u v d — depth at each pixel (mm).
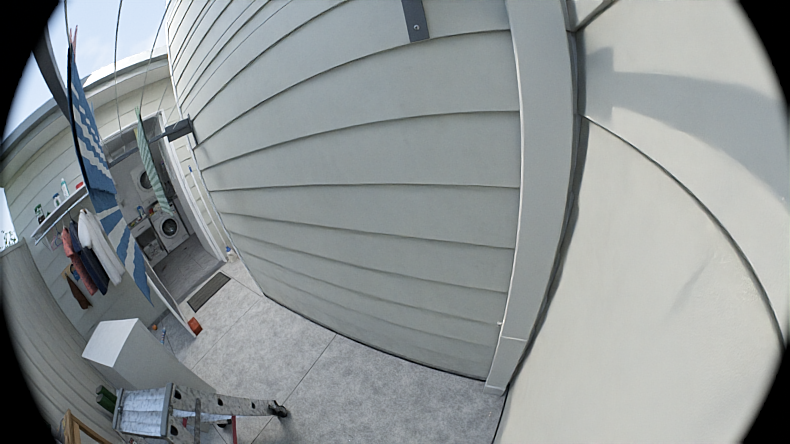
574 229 404
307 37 477
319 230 892
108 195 224
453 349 936
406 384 1077
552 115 318
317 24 447
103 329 538
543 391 343
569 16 236
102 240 935
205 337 1456
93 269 737
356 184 684
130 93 1049
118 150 2145
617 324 154
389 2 361
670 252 94
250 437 784
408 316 935
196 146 1121
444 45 382
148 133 2710
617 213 200
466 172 511
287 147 732
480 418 832
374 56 453
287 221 977
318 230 895
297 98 603
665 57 62
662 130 93
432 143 514
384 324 1072
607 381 141
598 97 223
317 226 886
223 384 1083
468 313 759
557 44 247
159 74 1220
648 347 92
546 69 281
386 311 988
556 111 311
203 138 1000
